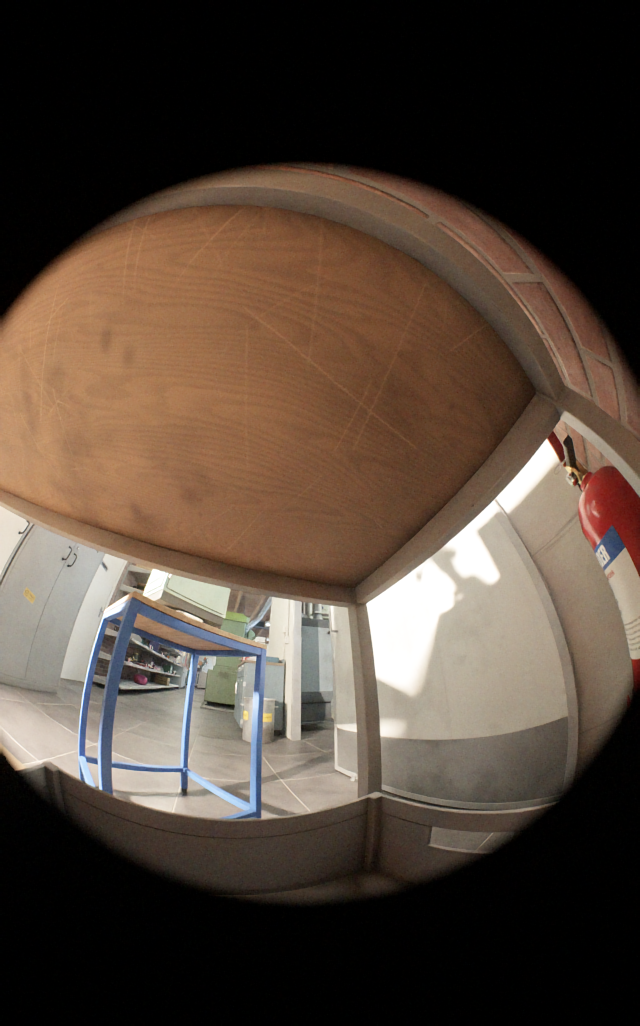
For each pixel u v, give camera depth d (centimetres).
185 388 16.4
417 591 77.2
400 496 27.2
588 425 5.9
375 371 15.6
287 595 41.5
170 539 34.6
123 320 8.9
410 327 11.7
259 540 34.6
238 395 17.6
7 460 14.0
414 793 31.9
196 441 21.1
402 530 32.5
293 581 43.4
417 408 17.9
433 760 36.5
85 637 151.6
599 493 9.3
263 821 8.2
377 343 13.5
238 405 18.4
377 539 34.3
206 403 17.9
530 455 15.5
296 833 7.5
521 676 27.8
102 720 17.0
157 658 410.0
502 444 18.5
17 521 43.7
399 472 24.3
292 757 98.5
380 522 31.2
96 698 103.4
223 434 20.8
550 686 18.3
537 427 13.0
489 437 18.8
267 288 9.8
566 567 27.1
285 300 10.8
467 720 35.8
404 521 30.9
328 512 29.8
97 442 18.9
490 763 19.7
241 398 17.9
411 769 40.8
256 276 8.8
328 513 29.9
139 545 34.4
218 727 163.6
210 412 18.7
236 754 93.8
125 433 18.9
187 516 30.3
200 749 88.6
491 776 16.1
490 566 49.2
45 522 25.1
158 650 359.9
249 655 62.2
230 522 31.4
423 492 26.5
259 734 43.6
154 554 34.9
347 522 31.3
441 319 10.3
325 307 11.3
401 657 73.3
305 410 19.1
